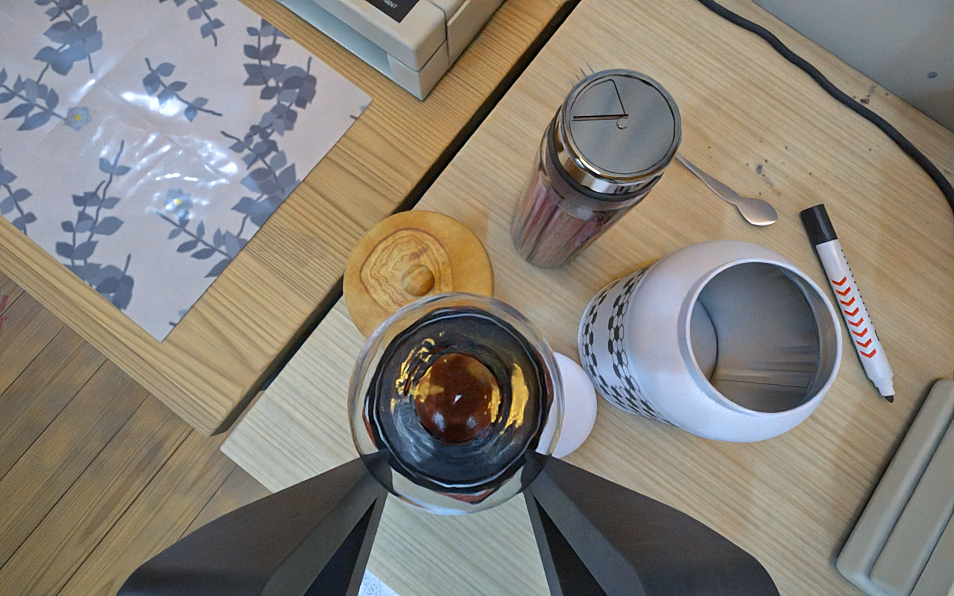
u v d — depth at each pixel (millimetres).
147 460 1014
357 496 101
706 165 368
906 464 316
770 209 355
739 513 327
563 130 184
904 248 362
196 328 336
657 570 64
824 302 217
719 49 385
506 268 350
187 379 330
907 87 371
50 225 344
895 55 358
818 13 367
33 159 351
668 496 327
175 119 360
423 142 364
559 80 376
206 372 331
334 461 324
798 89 381
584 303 347
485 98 373
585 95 188
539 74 376
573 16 386
